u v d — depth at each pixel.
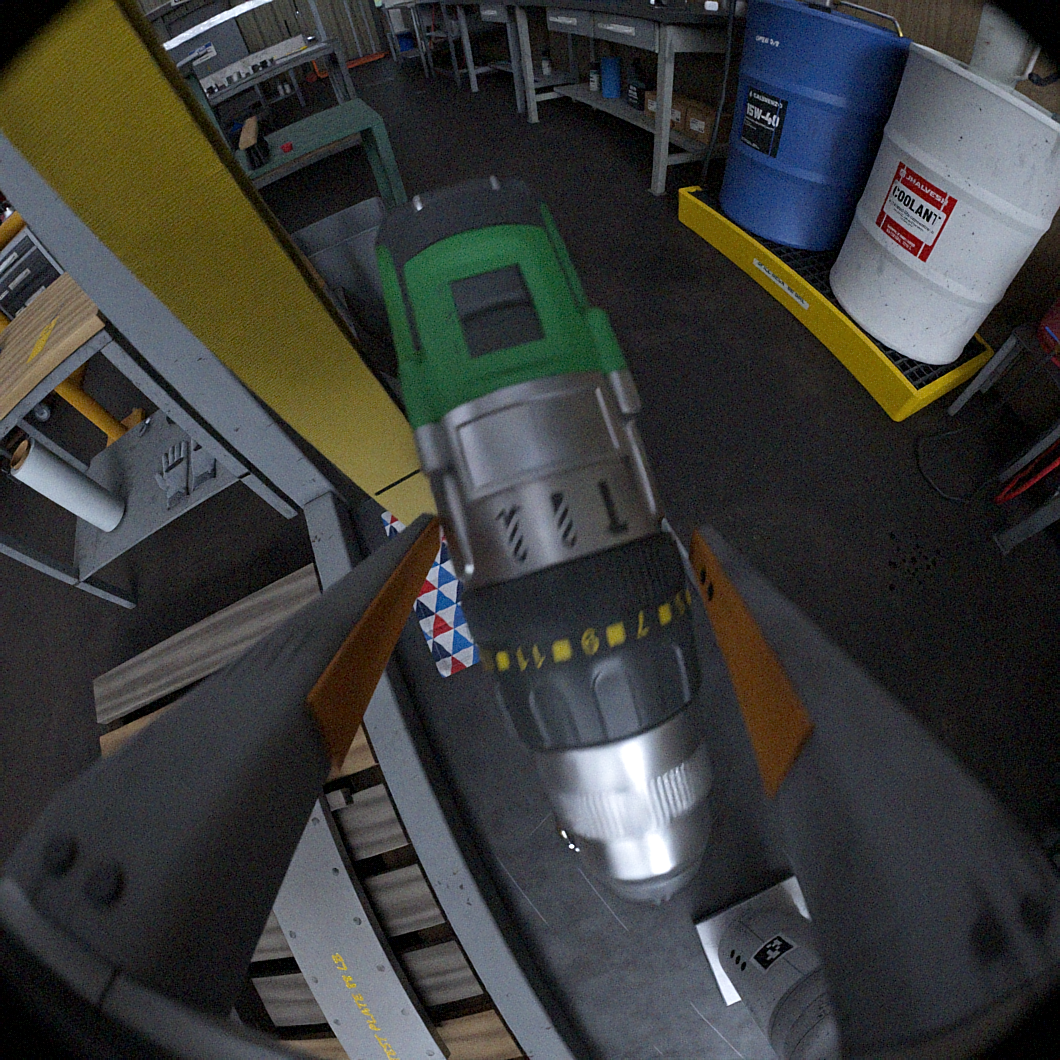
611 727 0.090
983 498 1.076
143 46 0.055
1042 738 0.755
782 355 1.361
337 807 0.794
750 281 1.528
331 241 1.447
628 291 1.541
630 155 2.070
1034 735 0.767
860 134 0.924
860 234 1.044
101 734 1.048
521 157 2.148
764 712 0.061
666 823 0.092
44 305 0.653
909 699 0.896
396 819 0.811
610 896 0.351
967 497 1.086
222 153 0.112
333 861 0.720
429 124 2.631
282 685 0.053
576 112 2.472
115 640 1.182
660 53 1.220
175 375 0.293
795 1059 0.131
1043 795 0.686
